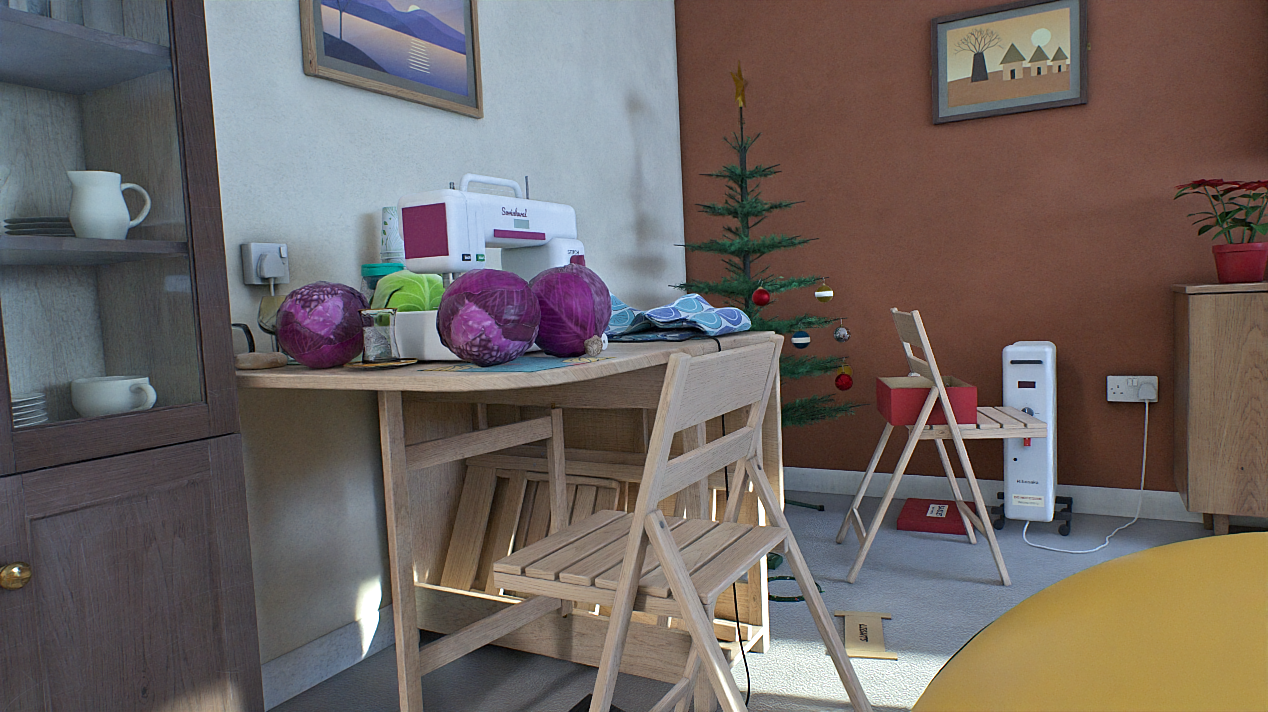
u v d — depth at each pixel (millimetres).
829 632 1330
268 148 1740
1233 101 2563
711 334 1647
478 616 1891
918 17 2993
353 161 1941
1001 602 2107
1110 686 259
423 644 2015
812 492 3331
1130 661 262
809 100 3217
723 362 1145
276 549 1753
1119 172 2729
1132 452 2784
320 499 1854
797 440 3368
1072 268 2823
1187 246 2655
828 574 2372
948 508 2878
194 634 1204
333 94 1891
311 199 1836
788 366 2726
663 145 3367
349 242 1930
